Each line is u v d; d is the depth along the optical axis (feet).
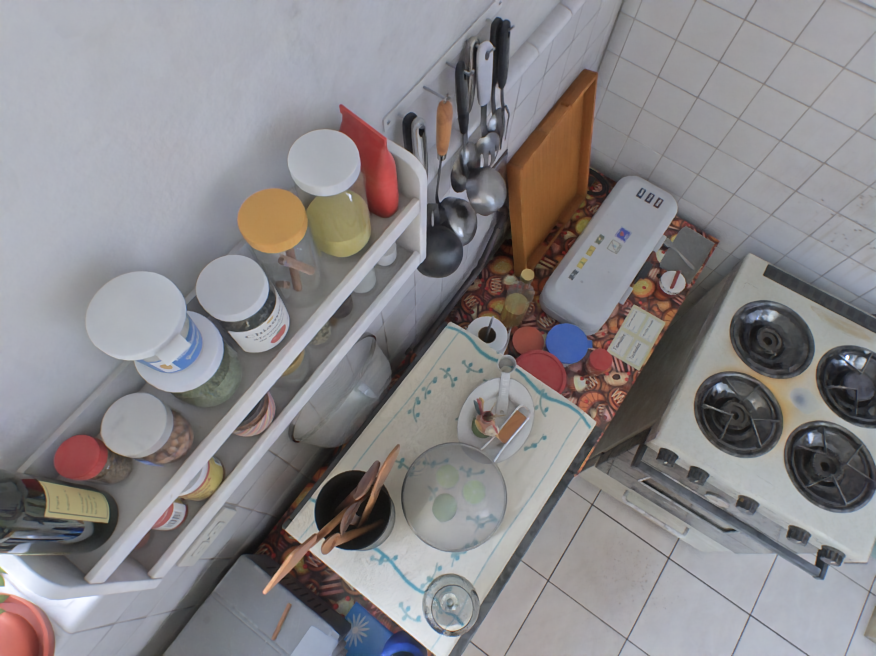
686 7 4.193
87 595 1.700
